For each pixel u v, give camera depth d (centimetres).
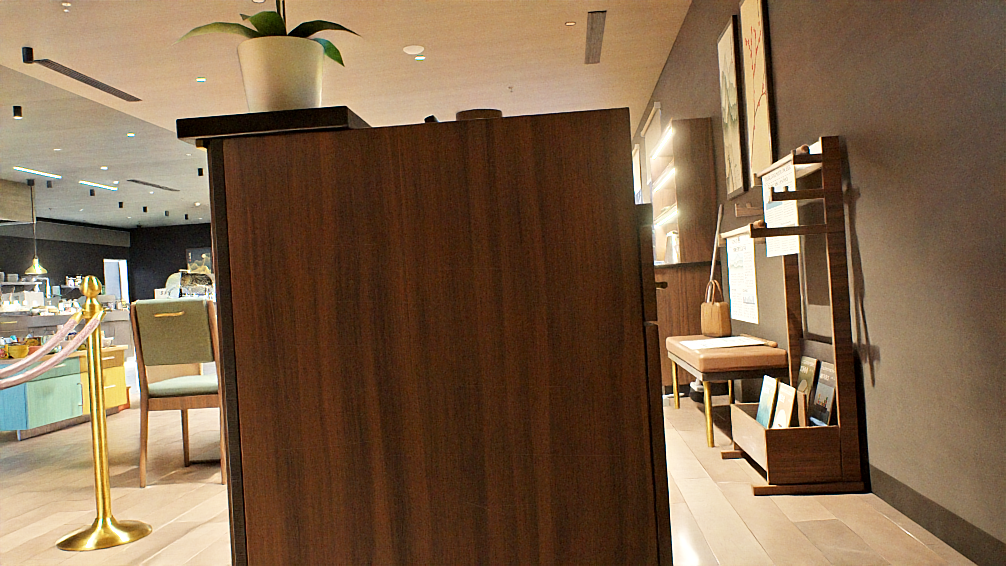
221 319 120.1
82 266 1865.4
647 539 115.3
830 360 332.8
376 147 118.4
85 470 449.6
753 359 401.5
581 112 116.2
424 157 117.9
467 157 117.4
